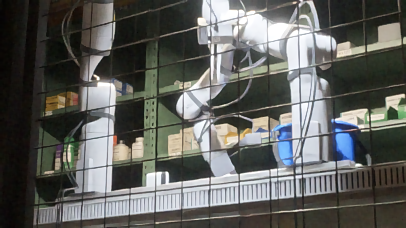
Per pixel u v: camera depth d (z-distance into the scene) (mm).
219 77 2290
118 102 4203
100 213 2037
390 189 1608
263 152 3869
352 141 2326
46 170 4620
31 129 1405
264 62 4254
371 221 2236
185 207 1867
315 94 1695
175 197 1898
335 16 3919
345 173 1635
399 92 3767
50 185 4630
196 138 2338
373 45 3403
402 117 3315
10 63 1438
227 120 4305
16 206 1377
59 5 4712
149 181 2422
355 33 3977
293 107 1806
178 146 3959
